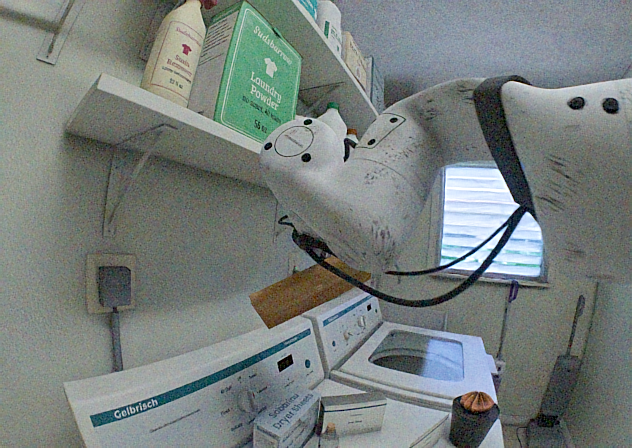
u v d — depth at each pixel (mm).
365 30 1250
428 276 1922
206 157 489
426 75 1571
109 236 420
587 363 1115
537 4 713
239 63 401
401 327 1265
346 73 756
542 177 76
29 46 207
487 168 1797
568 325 1334
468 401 455
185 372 403
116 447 235
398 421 551
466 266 1859
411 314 1895
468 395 471
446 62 1385
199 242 622
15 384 196
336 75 773
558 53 941
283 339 665
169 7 455
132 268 461
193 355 468
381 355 1148
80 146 353
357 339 1047
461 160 207
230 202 708
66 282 339
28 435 175
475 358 879
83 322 363
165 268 538
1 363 180
